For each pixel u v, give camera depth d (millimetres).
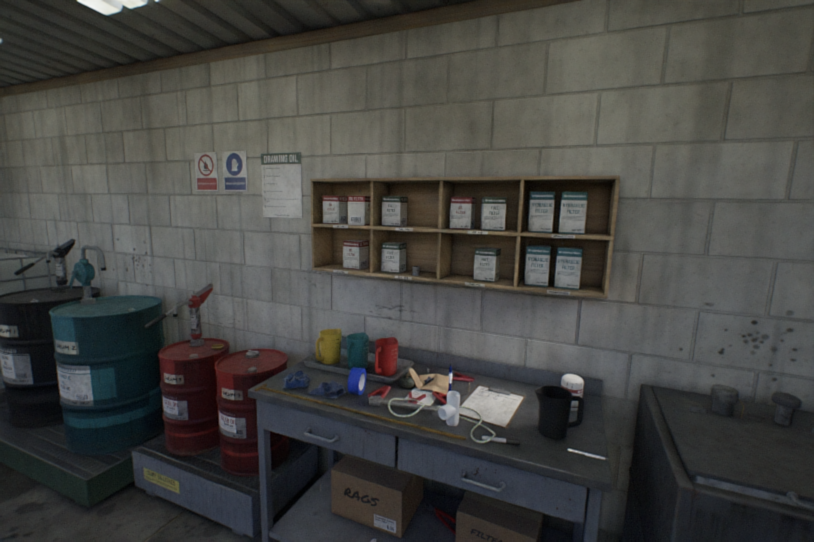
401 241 2110
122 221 3009
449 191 1887
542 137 1780
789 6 1405
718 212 1566
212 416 2374
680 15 1529
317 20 2073
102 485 2278
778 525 1012
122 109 2839
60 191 3268
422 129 1992
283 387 1821
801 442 1244
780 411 1422
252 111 2390
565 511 1321
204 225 2677
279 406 1765
